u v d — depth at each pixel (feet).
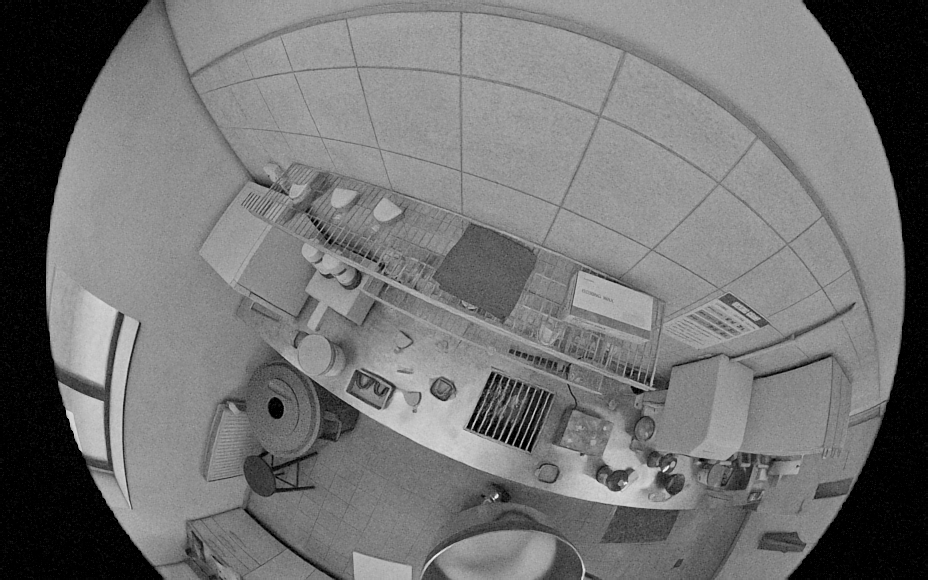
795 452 0.975
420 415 3.358
